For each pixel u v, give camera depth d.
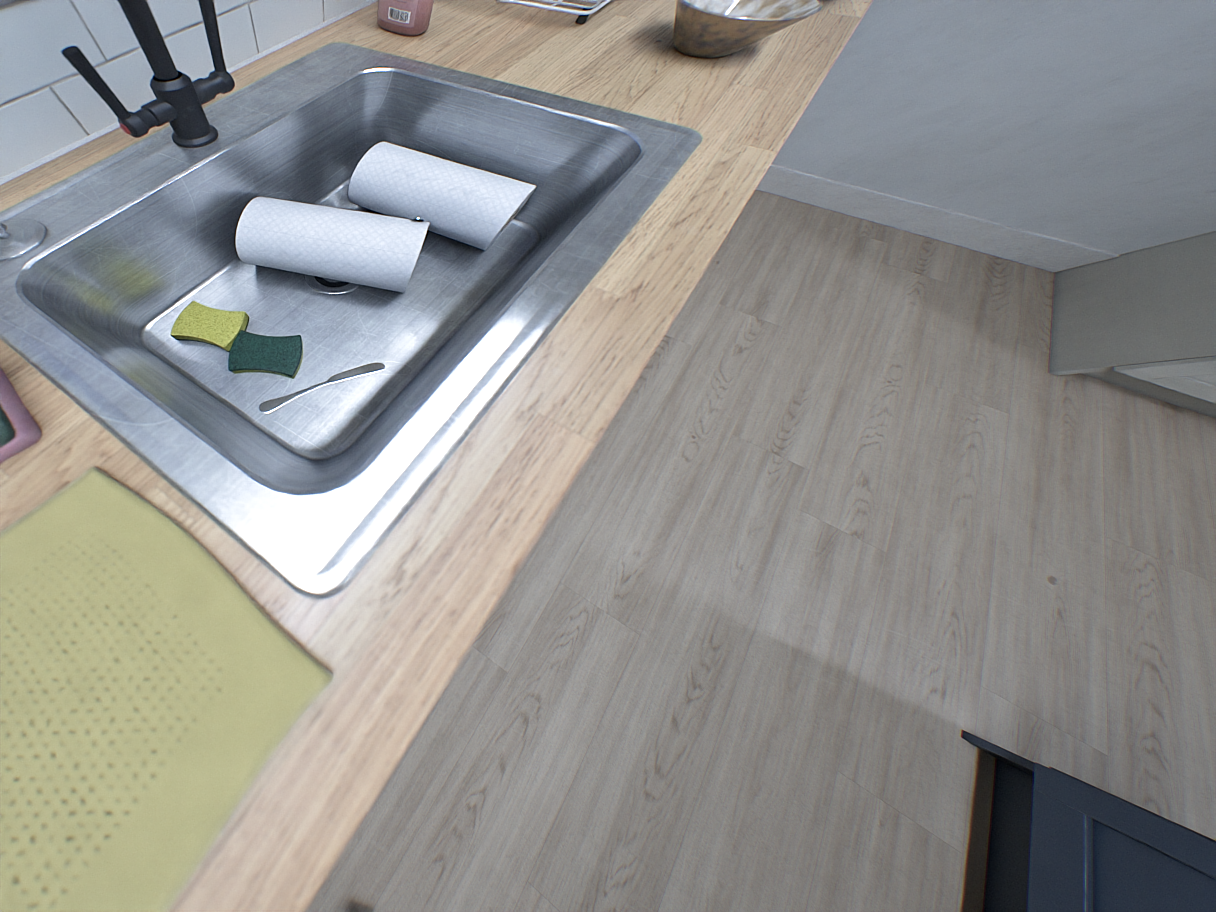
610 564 0.899
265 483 0.242
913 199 1.318
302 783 0.173
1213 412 0.998
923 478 0.964
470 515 0.227
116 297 0.462
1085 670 0.769
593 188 0.472
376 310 0.529
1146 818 0.554
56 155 0.443
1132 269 1.114
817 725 0.746
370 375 0.477
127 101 0.462
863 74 1.151
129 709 0.186
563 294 0.304
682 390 1.114
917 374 1.107
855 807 0.690
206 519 0.233
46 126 0.418
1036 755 0.712
